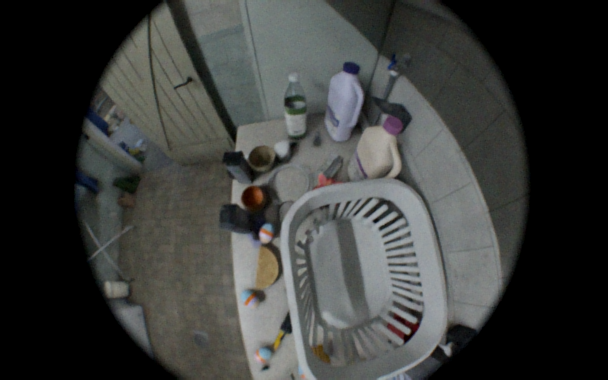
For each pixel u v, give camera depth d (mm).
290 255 263
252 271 429
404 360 160
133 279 1017
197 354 781
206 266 1190
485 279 159
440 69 228
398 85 400
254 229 447
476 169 205
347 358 214
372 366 177
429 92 289
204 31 569
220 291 1102
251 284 412
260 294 399
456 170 261
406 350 185
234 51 753
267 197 532
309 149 615
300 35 370
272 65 458
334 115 539
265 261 418
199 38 597
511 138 113
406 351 183
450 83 217
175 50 536
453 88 215
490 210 174
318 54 440
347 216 467
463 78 179
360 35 372
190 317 956
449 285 263
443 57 204
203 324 943
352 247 456
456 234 265
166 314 923
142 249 1190
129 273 1037
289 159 596
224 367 757
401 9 238
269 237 439
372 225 472
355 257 443
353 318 360
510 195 127
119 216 1257
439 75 238
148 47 429
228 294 1096
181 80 728
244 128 672
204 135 1259
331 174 542
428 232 268
